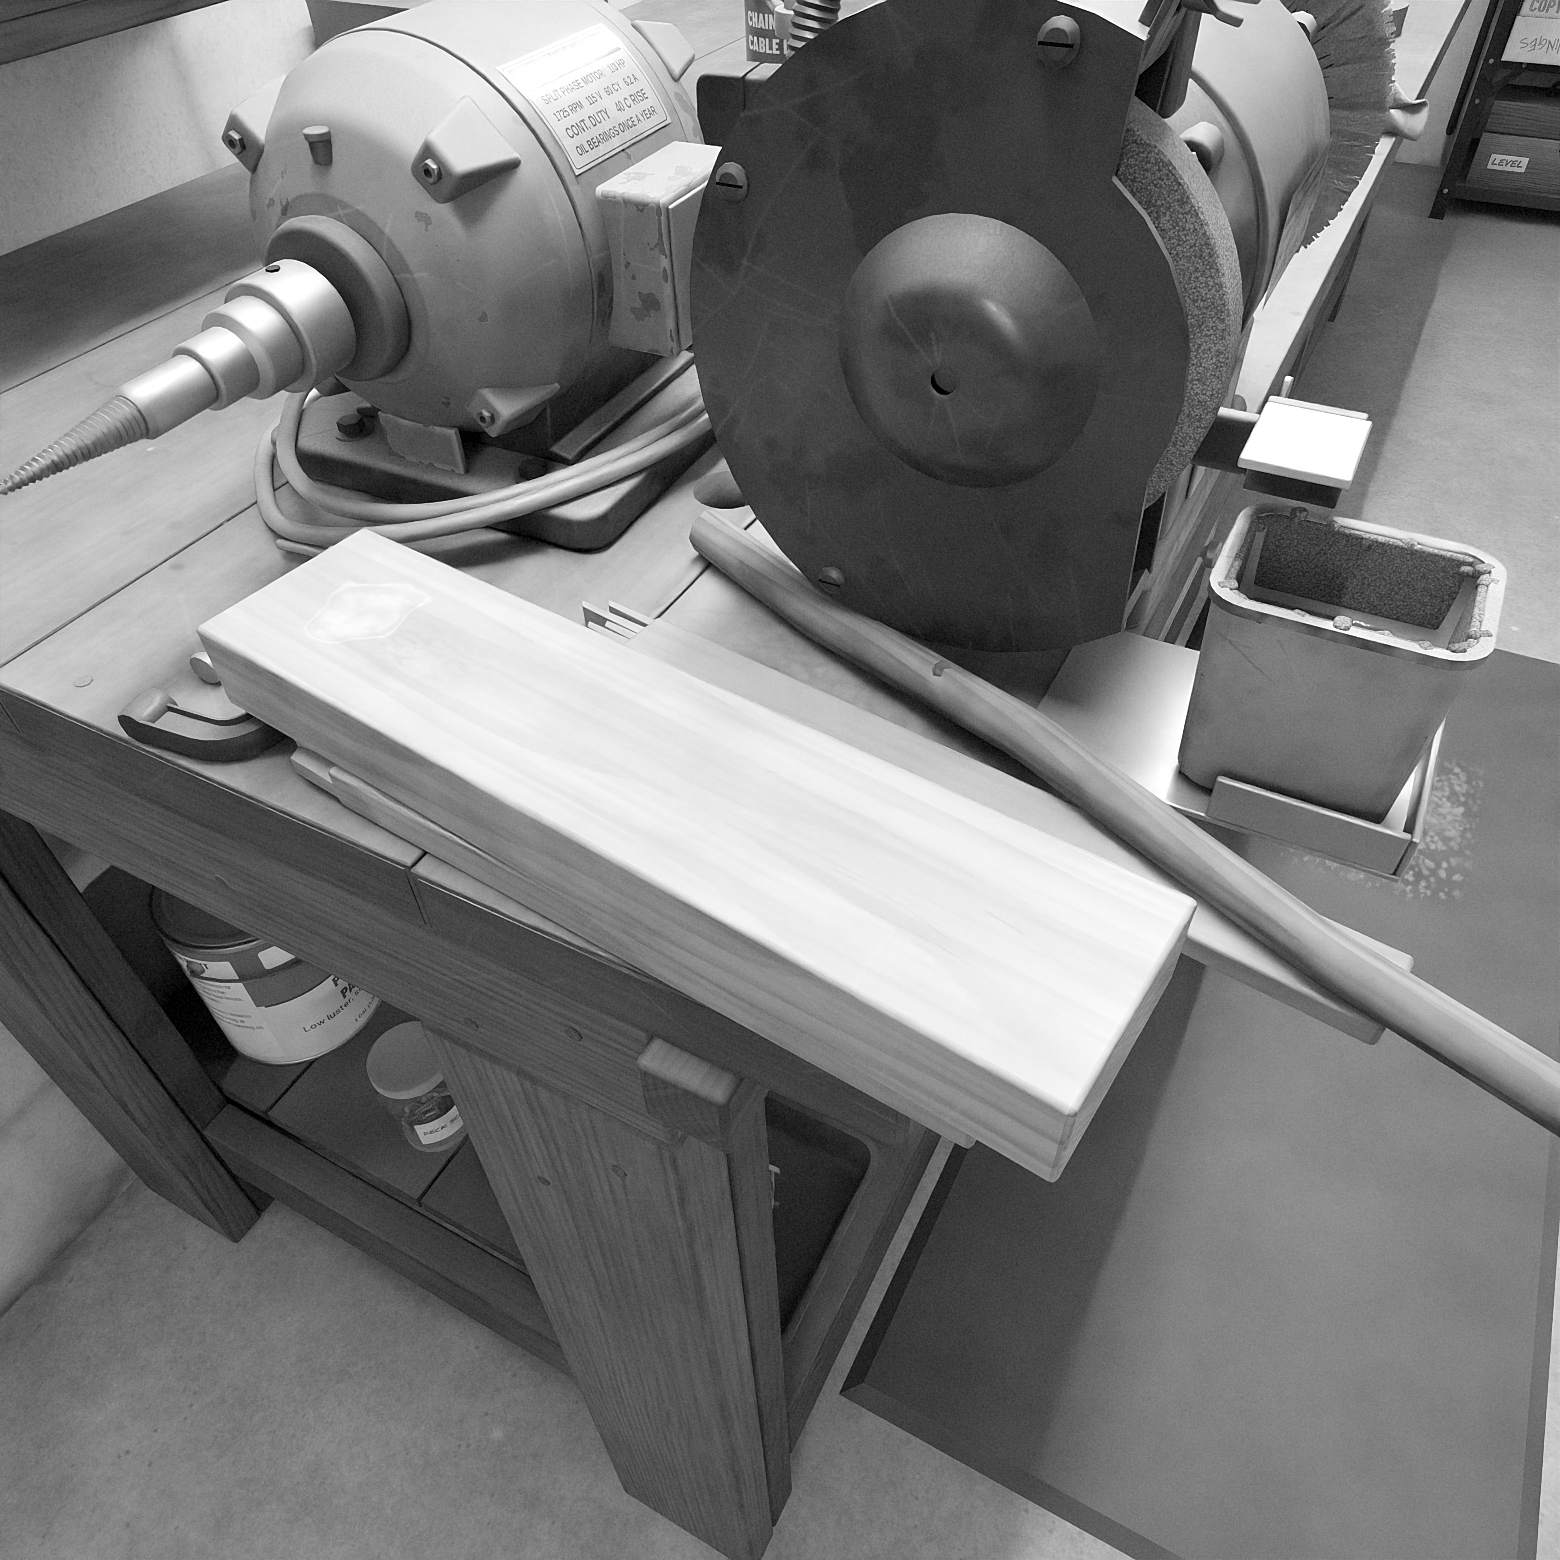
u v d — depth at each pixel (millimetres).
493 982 458
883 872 342
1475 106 3035
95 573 567
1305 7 531
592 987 412
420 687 409
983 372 373
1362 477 2286
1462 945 1473
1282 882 1554
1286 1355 1134
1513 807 1639
